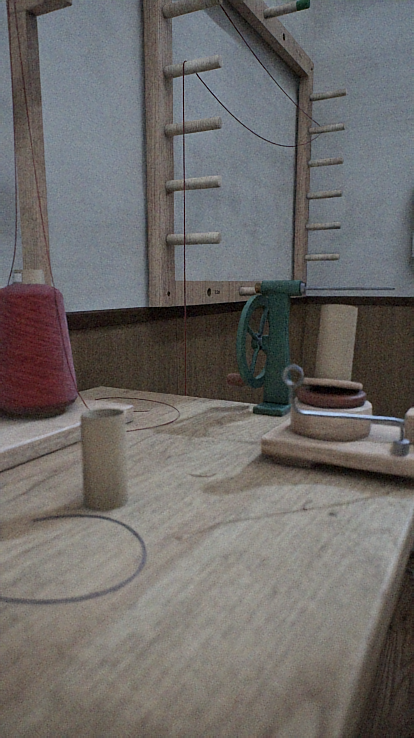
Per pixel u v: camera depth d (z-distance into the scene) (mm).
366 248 1831
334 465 521
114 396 837
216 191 1289
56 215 831
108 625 279
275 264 1673
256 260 1537
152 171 1004
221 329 1371
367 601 300
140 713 223
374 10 1719
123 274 991
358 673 248
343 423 502
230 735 213
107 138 923
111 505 419
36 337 596
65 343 625
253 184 1477
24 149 680
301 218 1755
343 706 228
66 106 833
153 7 955
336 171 1842
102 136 912
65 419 610
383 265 1813
